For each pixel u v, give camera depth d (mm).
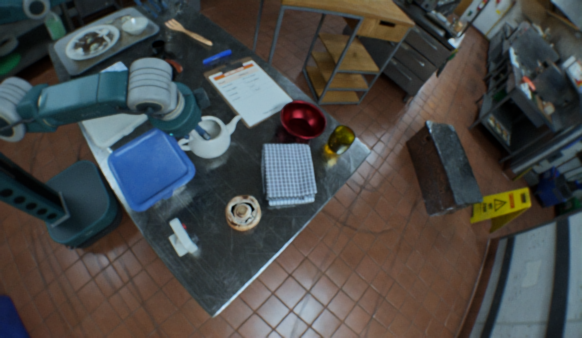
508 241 1669
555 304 853
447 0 2836
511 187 2457
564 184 2076
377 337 1320
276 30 1328
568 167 2373
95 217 1045
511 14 4657
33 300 870
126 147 547
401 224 1789
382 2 1542
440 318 1459
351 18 1499
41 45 1486
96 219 1043
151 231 561
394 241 1702
